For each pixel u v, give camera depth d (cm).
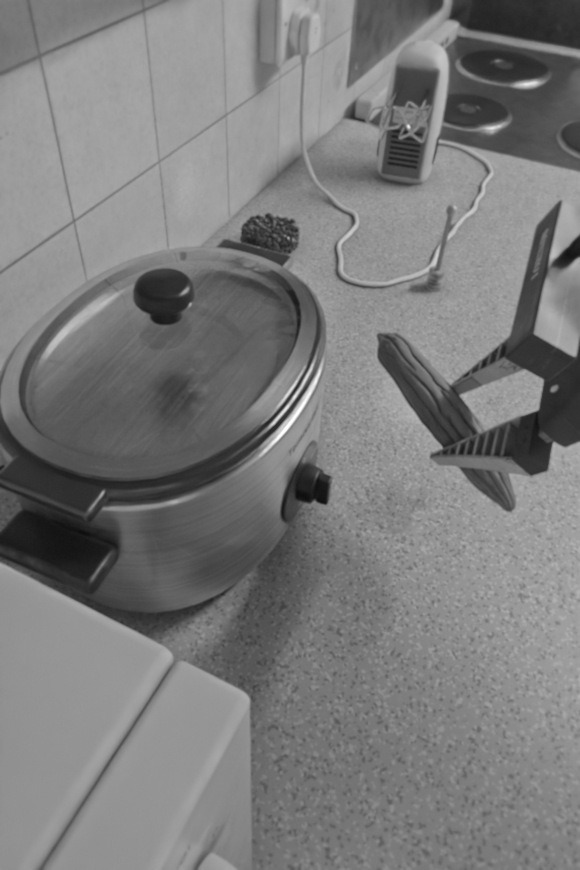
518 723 49.2
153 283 47.2
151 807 20.9
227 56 82.5
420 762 47.2
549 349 37.6
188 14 73.0
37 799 20.8
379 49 126.4
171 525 44.8
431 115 96.8
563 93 134.8
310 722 48.8
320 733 48.3
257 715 49.1
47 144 61.3
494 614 55.2
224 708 23.1
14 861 19.7
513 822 44.8
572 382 43.2
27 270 64.5
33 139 59.7
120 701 22.9
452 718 49.3
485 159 110.8
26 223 62.3
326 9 102.1
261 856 43.0
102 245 73.4
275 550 58.7
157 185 78.7
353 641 53.2
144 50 68.7
